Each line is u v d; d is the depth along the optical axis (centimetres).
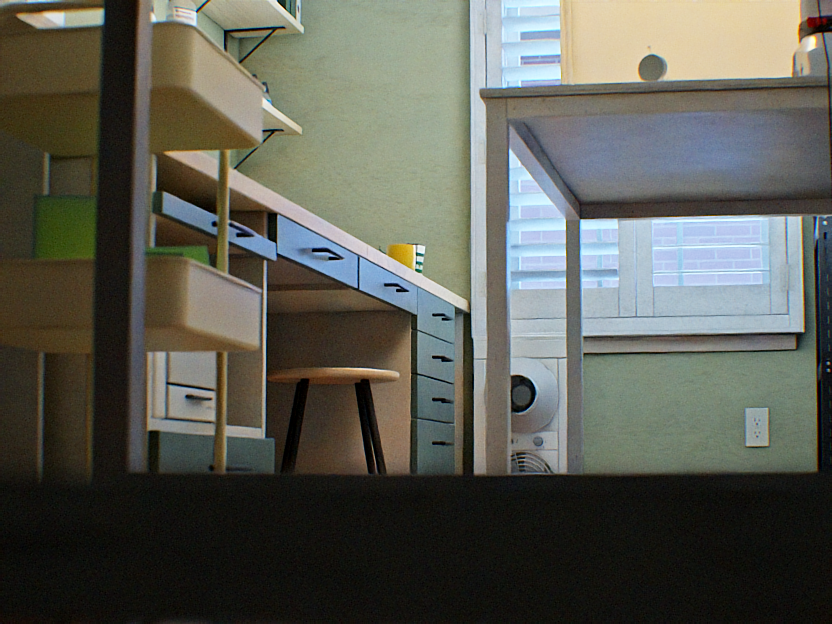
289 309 428.2
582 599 39.3
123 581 41.5
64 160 255.3
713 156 356.0
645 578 39.1
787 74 419.3
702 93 293.9
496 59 511.2
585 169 372.6
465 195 514.2
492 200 299.8
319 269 338.9
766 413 488.1
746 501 38.8
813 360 487.1
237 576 40.9
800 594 38.3
